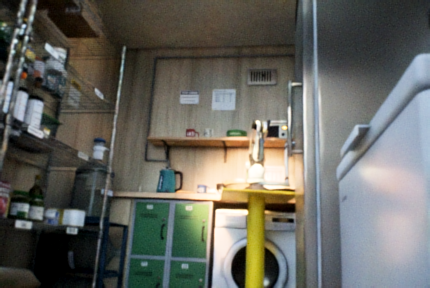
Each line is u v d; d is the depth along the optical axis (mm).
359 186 1088
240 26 3374
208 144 3398
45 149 2130
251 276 2287
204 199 2794
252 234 2351
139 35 3609
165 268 2712
